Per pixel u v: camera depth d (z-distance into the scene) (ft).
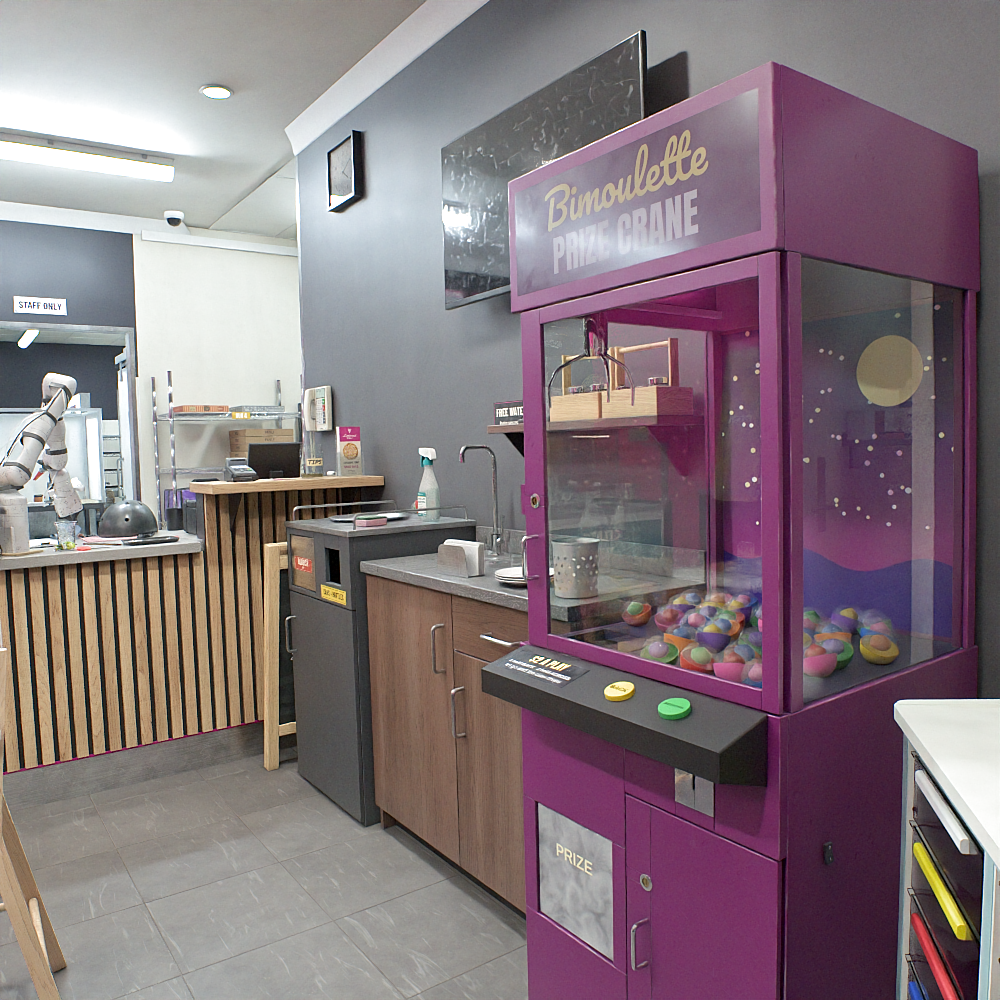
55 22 9.470
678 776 4.335
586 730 4.386
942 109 5.044
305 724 10.047
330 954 6.618
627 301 4.461
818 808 4.014
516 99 8.569
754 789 3.938
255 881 7.804
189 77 11.092
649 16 6.989
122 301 17.661
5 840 6.070
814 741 3.970
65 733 9.703
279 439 18.439
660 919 4.506
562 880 5.681
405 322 10.739
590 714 4.352
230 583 10.825
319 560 9.373
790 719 3.847
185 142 13.439
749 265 3.800
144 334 17.939
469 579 7.315
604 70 7.031
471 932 6.894
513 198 5.236
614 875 4.801
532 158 7.905
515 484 8.964
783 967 3.920
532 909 5.501
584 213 4.698
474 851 7.259
